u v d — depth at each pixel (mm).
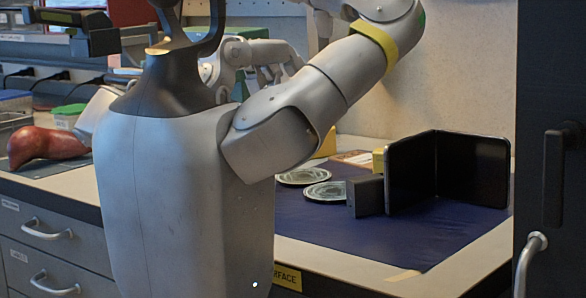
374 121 1558
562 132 643
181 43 850
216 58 1090
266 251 839
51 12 1453
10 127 1574
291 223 1063
